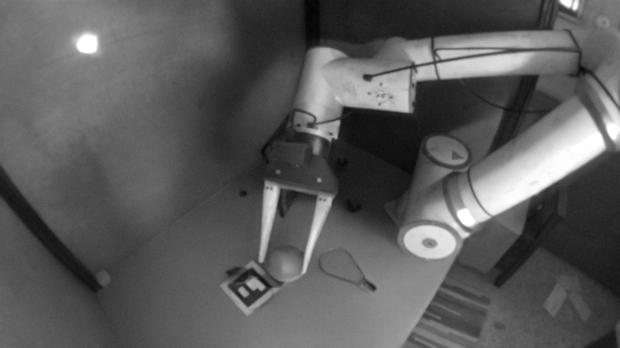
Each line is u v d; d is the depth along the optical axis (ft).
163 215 2.220
